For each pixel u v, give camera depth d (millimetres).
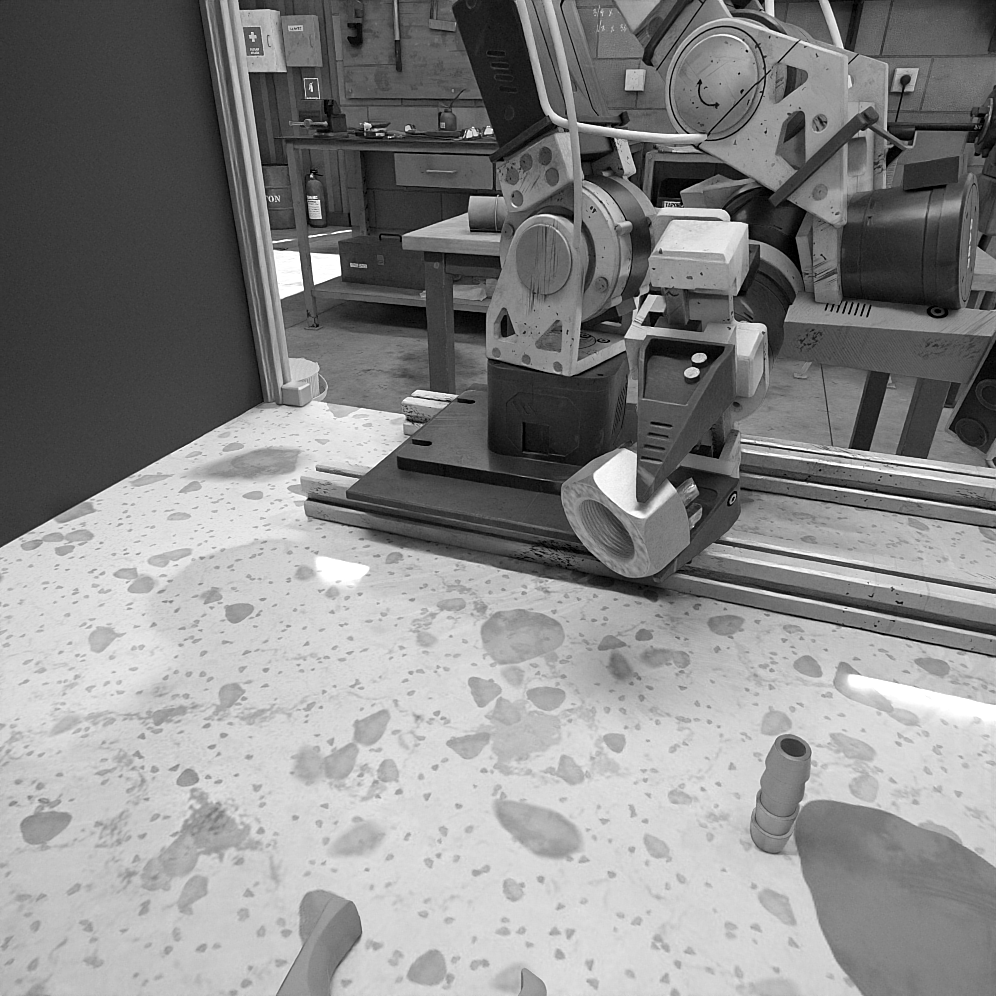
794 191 308
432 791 289
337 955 226
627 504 265
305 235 3501
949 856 266
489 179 3088
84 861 262
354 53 3658
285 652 361
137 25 472
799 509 493
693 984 227
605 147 404
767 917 245
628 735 316
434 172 3110
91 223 465
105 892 251
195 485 517
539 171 378
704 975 229
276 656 359
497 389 440
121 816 278
